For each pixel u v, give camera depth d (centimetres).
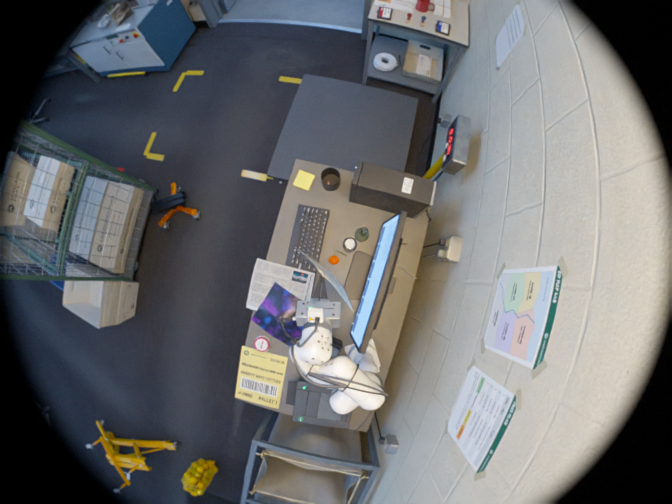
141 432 194.9
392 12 142.3
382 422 139.7
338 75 222.5
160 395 199.1
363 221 136.3
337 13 230.4
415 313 150.0
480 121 113.7
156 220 212.5
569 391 34.7
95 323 157.0
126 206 179.8
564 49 48.2
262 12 231.9
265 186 213.9
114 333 203.9
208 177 215.1
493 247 83.3
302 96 212.3
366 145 208.0
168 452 193.3
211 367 201.9
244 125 218.8
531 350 50.7
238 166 215.6
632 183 30.0
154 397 198.8
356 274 132.8
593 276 38.0
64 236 116.6
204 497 187.4
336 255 135.0
